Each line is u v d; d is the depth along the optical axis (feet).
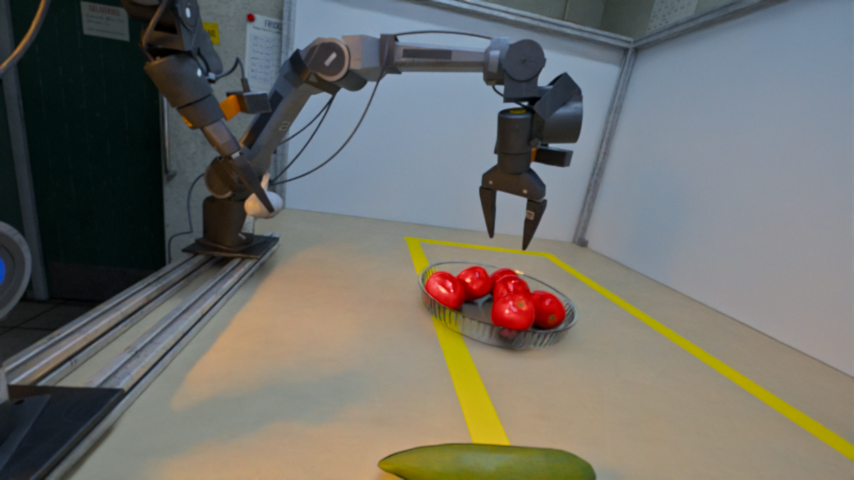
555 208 4.125
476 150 3.800
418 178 3.797
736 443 1.179
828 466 1.134
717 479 1.015
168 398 1.000
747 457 1.121
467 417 1.110
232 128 3.593
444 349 1.479
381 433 0.997
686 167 2.927
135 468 0.790
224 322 1.423
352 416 1.042
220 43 3.370
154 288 1.419
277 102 1.710
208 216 1.961
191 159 3.626
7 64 0.821
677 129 3.057
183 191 3.703
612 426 1.171
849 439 1.291
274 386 1.113
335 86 1.797
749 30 2.532
